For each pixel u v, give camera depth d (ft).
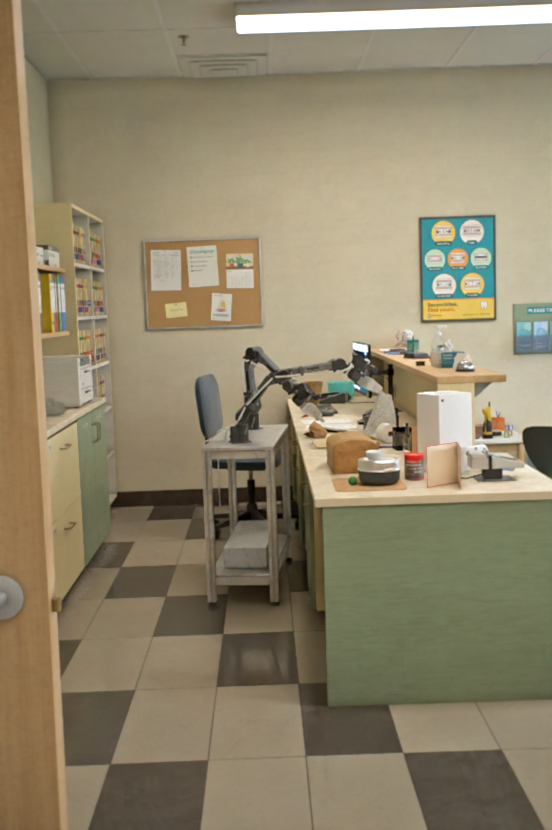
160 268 23.383
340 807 9.334
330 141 23.180
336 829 8.950
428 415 12.807
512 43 21.122
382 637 11.566
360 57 21.814
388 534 11.443
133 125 23.088
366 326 23.625
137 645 14.012
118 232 23.330
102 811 9.417
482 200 23.361
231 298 23.474
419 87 23.083
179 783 9.909
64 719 11.562
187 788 9.801
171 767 10.259
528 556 11.490
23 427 4.684
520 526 11.453
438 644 11.582
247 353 17.373
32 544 4.741
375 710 11.504
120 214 23.289
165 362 23.652
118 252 23.377
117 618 15.278
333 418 19.370
